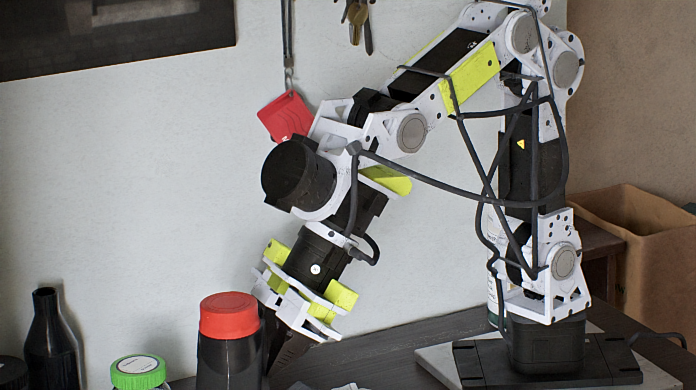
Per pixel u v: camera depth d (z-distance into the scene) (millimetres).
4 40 1852
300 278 1735
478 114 1800
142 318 2065
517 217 1957
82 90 1946
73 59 1893
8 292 1977
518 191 1945
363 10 2024
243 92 2038
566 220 1947
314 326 1700
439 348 2102
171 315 2081
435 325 2206
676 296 3890
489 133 2214
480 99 2193
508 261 1963
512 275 1971
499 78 1890
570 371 2003
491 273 2000
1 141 1920
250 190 2081
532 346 1990
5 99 1908
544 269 1940
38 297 1923
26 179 1947
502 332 2004
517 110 1835
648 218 4078
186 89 2004
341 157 1710
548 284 1953
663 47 4099
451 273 2251
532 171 1881
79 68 1900
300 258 1738
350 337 2208
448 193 2212
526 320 1987
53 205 1971
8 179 1937
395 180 1762
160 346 2087
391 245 2196
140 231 2030
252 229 2098
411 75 1796
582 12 3964
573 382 1984
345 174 1700
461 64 1778
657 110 4146
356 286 2190
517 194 1947
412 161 2173
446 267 2245
